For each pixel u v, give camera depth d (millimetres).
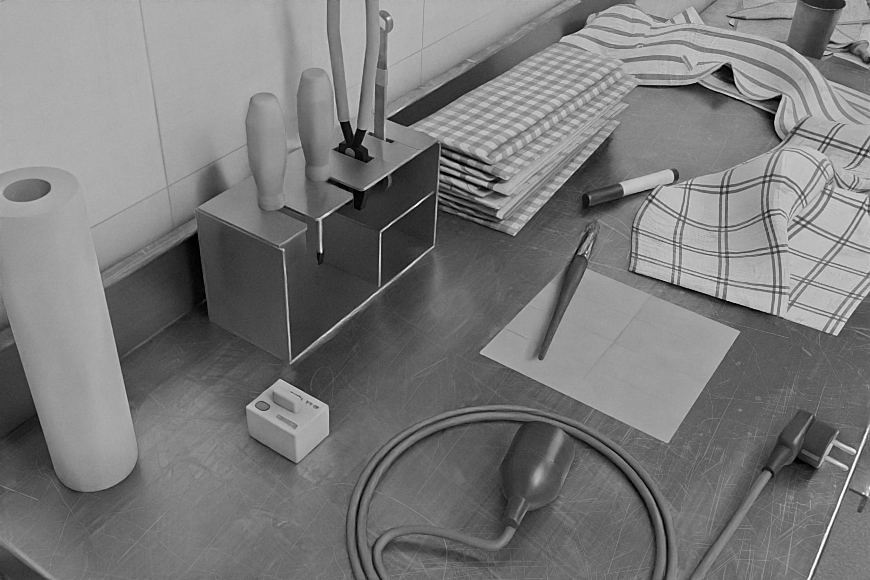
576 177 1094
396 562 647
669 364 832
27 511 666
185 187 826
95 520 663
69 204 550
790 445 720
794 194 970
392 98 1063
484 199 968
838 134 1134
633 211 1039
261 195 764
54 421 637
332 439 738
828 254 983
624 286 923
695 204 1030
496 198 970
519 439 690
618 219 1024
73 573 627
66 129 692
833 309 908
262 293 776
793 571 659
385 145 870
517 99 1058
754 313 899
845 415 790
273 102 714
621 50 1330
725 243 979
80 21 666
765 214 960
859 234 1005
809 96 1261
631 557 661
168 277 815
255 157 736
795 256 979
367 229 865
